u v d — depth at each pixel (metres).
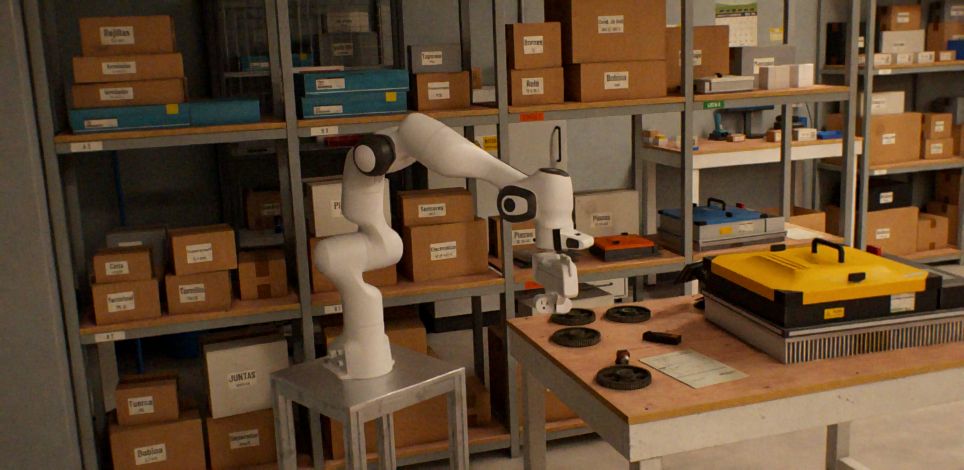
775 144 5.422
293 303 3.185
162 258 3.257
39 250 2.767
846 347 2.090
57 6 4.681
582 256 3.701
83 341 2.997
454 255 3.441
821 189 6.277
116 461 3.187
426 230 3.381
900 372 1.995
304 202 3.368
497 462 3.518
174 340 4.843
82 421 3.036
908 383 2.012
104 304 3.016
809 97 3.668
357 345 2.524
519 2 5.408
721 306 2.319
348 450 2.371
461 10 3.602
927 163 5.884
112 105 2.990
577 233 2.124
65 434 2.882
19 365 2.806
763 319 2.113
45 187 2.900
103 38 2.975
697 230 3.687
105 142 2.912
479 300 3.837
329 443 3.410
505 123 3.300
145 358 4.916
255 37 4.996
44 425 2.859
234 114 3.065
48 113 2.846
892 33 6.056
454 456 2.631
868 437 3.599
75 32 4.726
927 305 2.122
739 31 5.877
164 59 3.015
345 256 2.449
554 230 2.101
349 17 4.597
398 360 2.665
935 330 2.140
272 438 3.348
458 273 3.460
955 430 3.629
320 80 3.129
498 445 3.519
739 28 5.873
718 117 5.770
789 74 3.807
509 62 3.397
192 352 4.876
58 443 2.881
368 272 3.348
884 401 2.001
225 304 3.137
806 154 5.486
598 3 3.410
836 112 6.205
